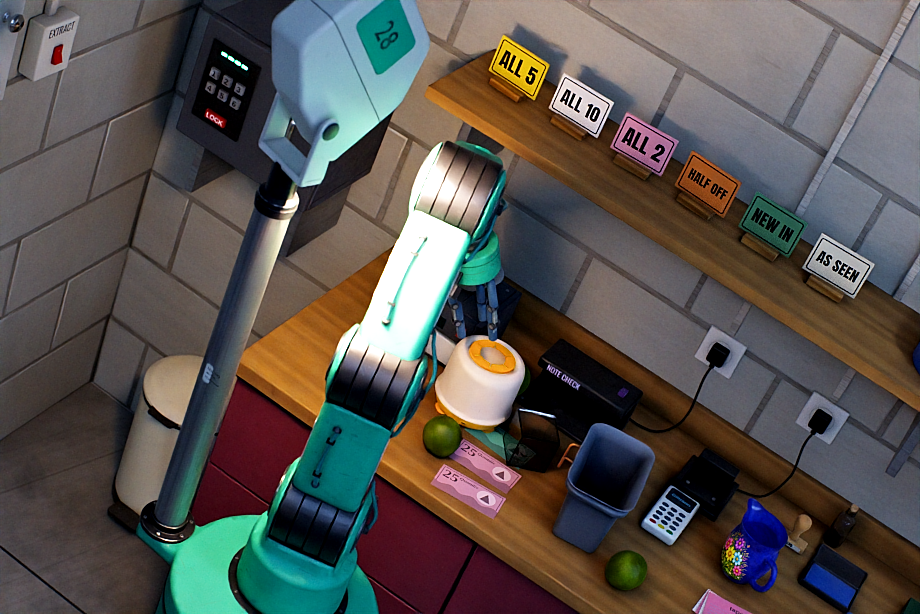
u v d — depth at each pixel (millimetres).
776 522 2996
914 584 3188
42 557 3641
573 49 3131
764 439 3257
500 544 2873
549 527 2947
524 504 2973
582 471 3046
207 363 2356
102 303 3951
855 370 3091
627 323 3309
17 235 3394
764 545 3031
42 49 2978
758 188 3055
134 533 3802
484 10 3191
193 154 3690
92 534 3752
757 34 2937
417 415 3063
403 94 2187
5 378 3716
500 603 2947
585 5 3083
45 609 3528
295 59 2005
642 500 3100
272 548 2438
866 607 3080
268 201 2183
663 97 3080
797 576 3082
